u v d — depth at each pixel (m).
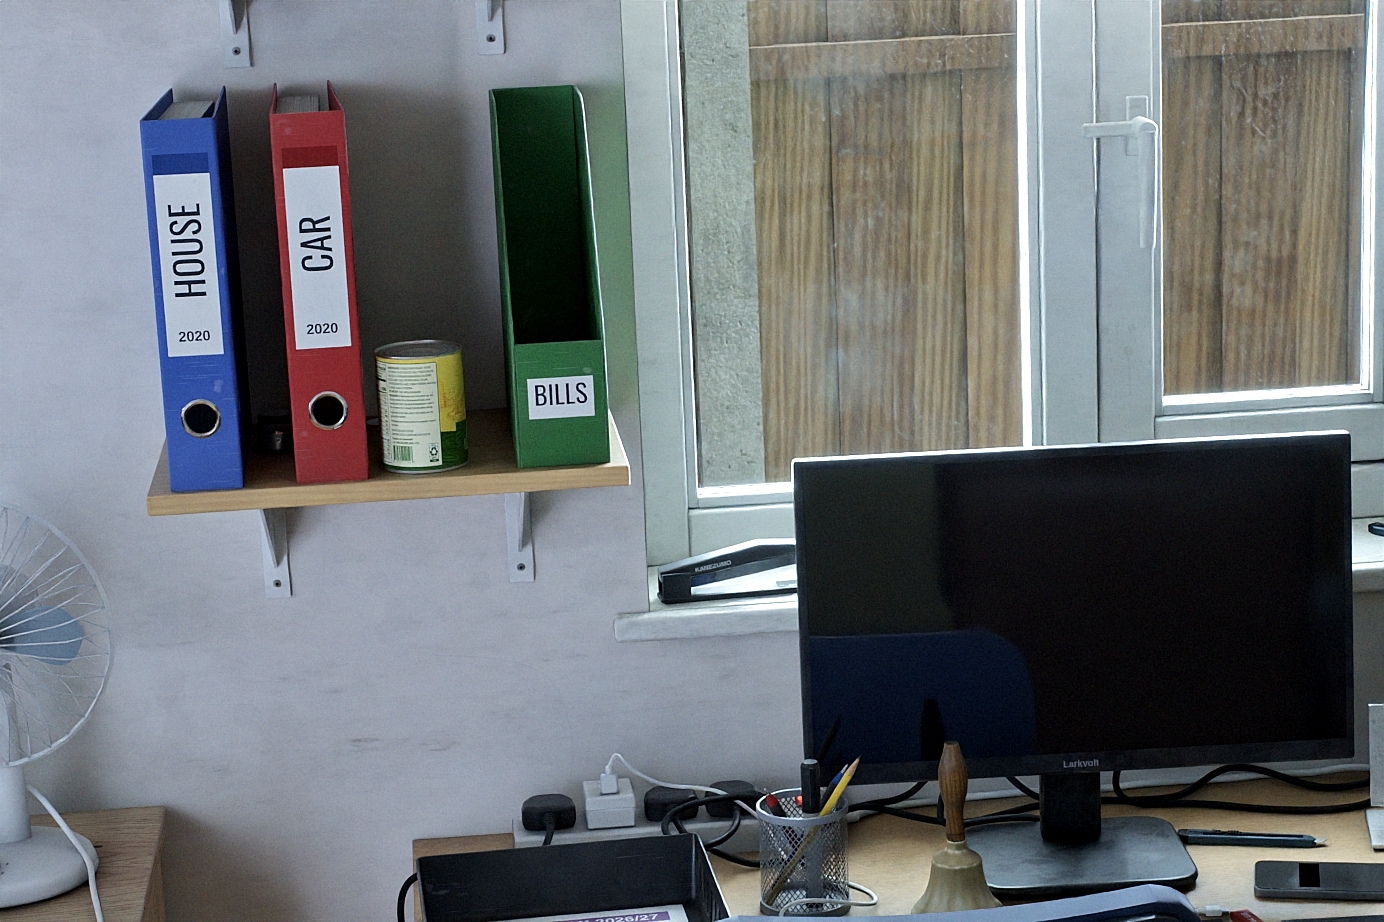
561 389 2.604
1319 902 2.693
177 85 2.765
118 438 2.832
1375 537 3.068
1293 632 2.746
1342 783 2.967
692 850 2.744
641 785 2.960
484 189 2.814
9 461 2.827
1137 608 2.736
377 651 2.903
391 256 2.820
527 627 2.913
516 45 2.787
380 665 2.907
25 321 2.799
